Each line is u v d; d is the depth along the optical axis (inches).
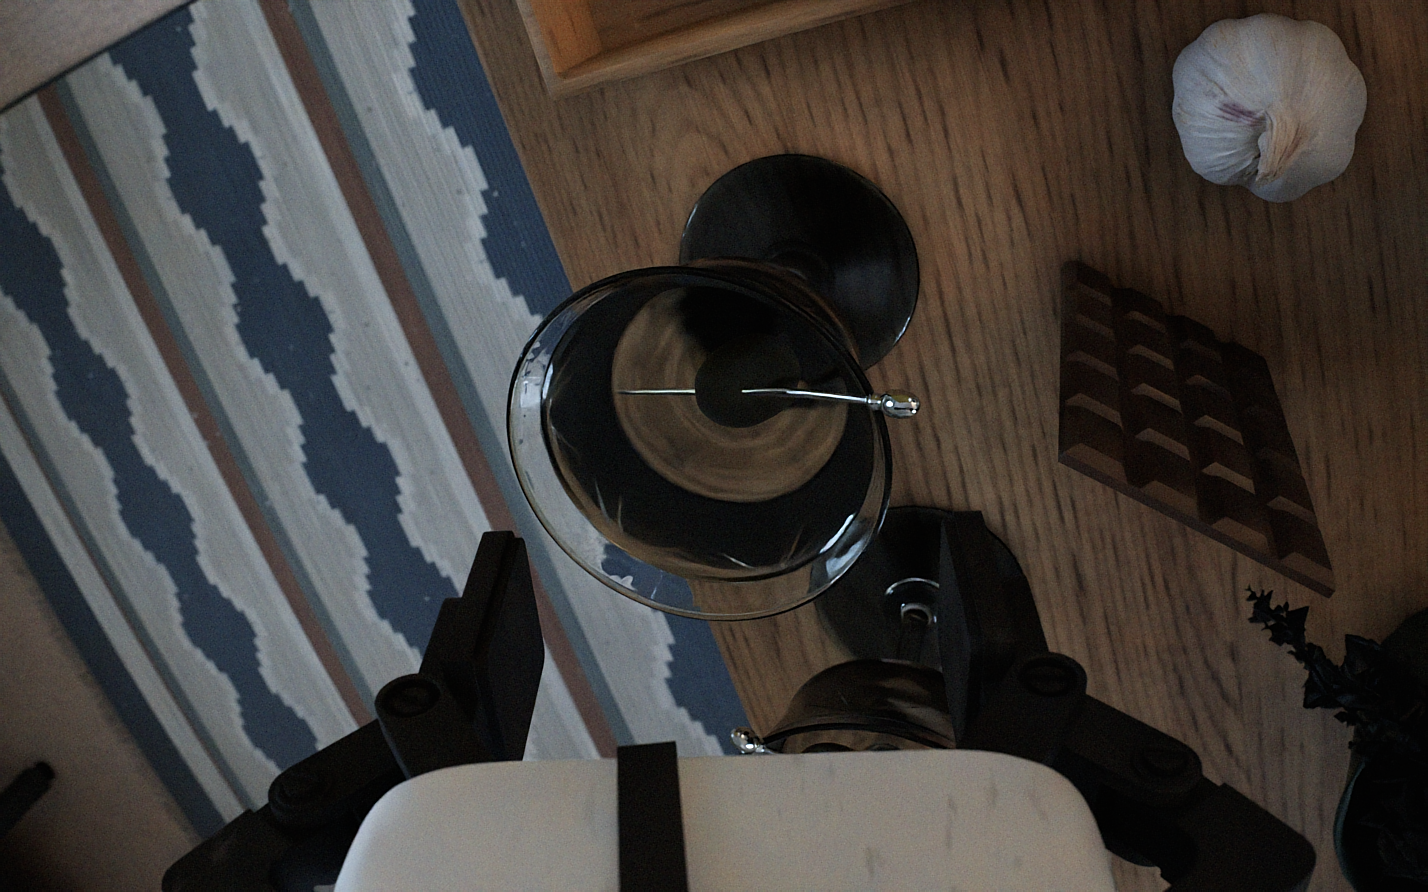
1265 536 9.74
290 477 58.56
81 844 83.08
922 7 12.89
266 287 53.54
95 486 63.26
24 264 57.21
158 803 76.71
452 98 46.67
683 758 6.41
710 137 14.30
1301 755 16.02
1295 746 15.98
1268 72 10.74
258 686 66.96
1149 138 12.84
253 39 47.77
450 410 53.87
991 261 14.06
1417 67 11.55
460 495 56.01
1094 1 12.32
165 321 56.22
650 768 6.29
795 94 13.77
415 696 7.46
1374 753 12.30
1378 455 13.71
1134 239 13.43
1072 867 5.46
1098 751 6.78
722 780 6.19
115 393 59.48
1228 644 15.53
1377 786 13.10
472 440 54.32
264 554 61.67
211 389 57.39
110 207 53.95
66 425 61.71
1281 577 14.85
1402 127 11.90
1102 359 11.48
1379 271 12.71
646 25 13.58
